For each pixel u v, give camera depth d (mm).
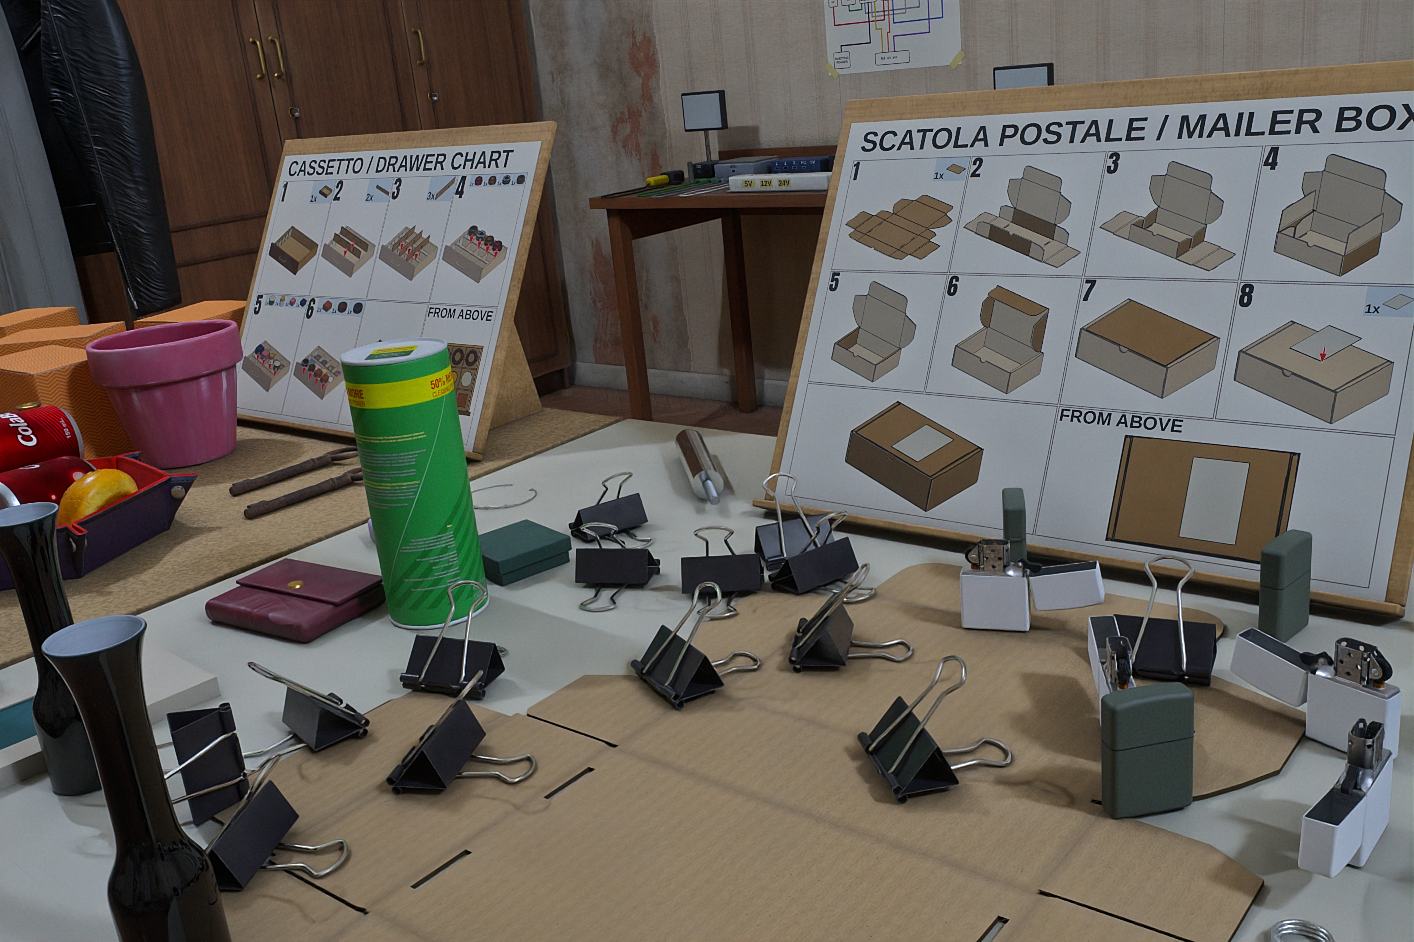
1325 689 592
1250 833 543
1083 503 829
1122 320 836
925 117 957
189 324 1335
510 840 588
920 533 881
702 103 3724
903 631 754
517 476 1132
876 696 682
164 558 1017
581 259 4491
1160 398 811
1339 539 734
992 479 870
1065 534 832
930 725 648
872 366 944
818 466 956
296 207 1437
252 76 3526
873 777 608
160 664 792
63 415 1103
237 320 1529
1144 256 835
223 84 3464
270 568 915
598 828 590
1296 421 760
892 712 623
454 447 815
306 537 1031
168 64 3340
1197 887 509
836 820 577
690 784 618
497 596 874
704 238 4118
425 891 557
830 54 3632
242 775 645
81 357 1310
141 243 1907
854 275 968
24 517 658
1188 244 819
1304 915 491
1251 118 809
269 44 3554
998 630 743
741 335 4008
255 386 1421
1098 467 827
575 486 1088
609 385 4576
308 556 988
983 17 3320
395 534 814
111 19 1836
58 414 1101
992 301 895
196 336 1339
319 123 3704
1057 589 721
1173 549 789
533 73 4369
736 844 567
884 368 938
